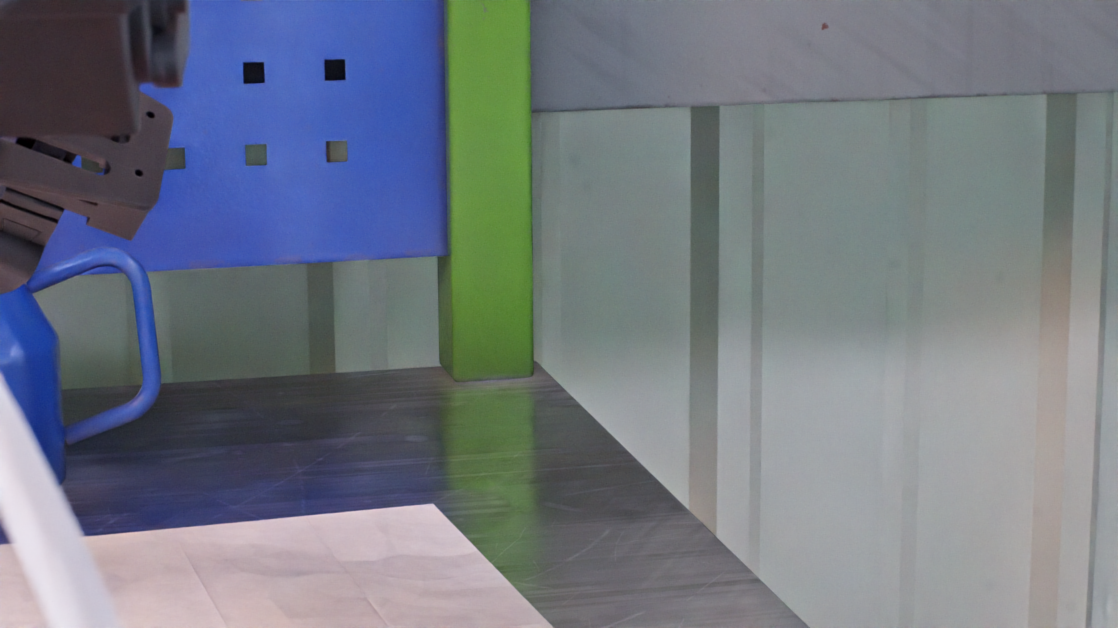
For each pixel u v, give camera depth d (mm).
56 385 967
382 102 1122
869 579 1469
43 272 969
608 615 820
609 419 1409
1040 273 1455
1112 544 1504
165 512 942
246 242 1120
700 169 1386
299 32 1107
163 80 356
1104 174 1435
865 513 1459
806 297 1423
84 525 926
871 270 1429
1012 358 1462
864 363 1440
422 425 1071
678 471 1426
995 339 1457
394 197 1132
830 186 1413
